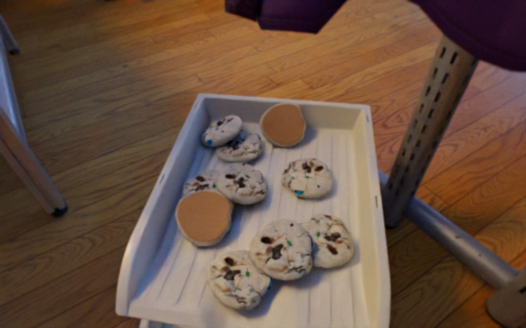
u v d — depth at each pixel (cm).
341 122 58.6
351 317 36.4
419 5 19.0
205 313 37.0
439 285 63.7
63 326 60.2
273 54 125.7
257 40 133.8
